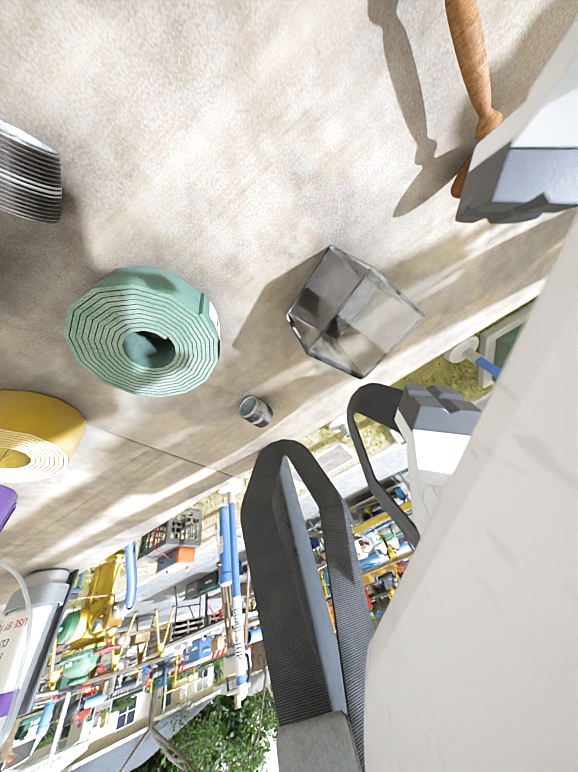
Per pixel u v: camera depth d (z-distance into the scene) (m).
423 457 0.063
